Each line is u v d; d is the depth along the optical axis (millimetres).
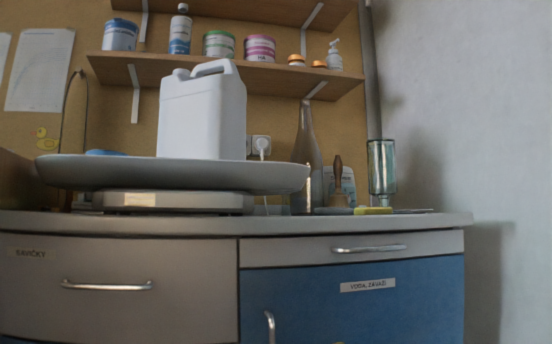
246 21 1245
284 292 558
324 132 1262
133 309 491
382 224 600
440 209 972
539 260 645
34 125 992
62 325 456
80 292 473
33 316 444
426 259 641
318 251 584
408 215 619
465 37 880
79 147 1026
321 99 1258
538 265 646
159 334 495
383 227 600
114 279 490
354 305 587
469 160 871
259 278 551
